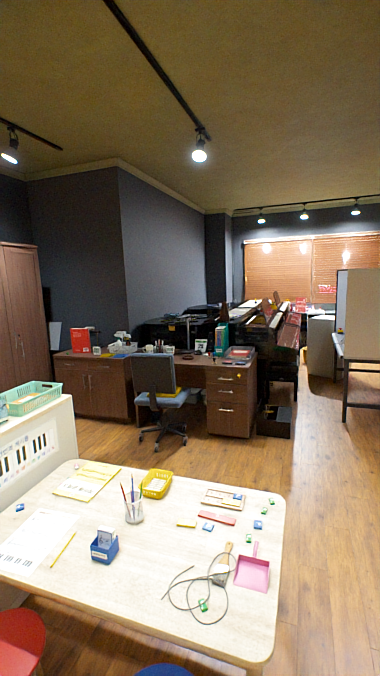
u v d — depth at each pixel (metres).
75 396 3.651
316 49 1.901
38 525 1.362
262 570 1.114
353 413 3.581
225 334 3.375
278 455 2.820
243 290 7.210
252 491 1.522
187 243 5.687
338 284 4.366
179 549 1.216
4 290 3.155
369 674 1.274
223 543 1.235
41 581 1.108
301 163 3.904
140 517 1.362
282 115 2.687
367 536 1.930
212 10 1.590
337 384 4.506
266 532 1.279
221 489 1.545
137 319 4.039
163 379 2.798
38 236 4.033
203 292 6.653
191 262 5.910
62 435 1.855
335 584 1.644
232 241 7.075
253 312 4.674
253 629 0.933
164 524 1.341
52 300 4.143
